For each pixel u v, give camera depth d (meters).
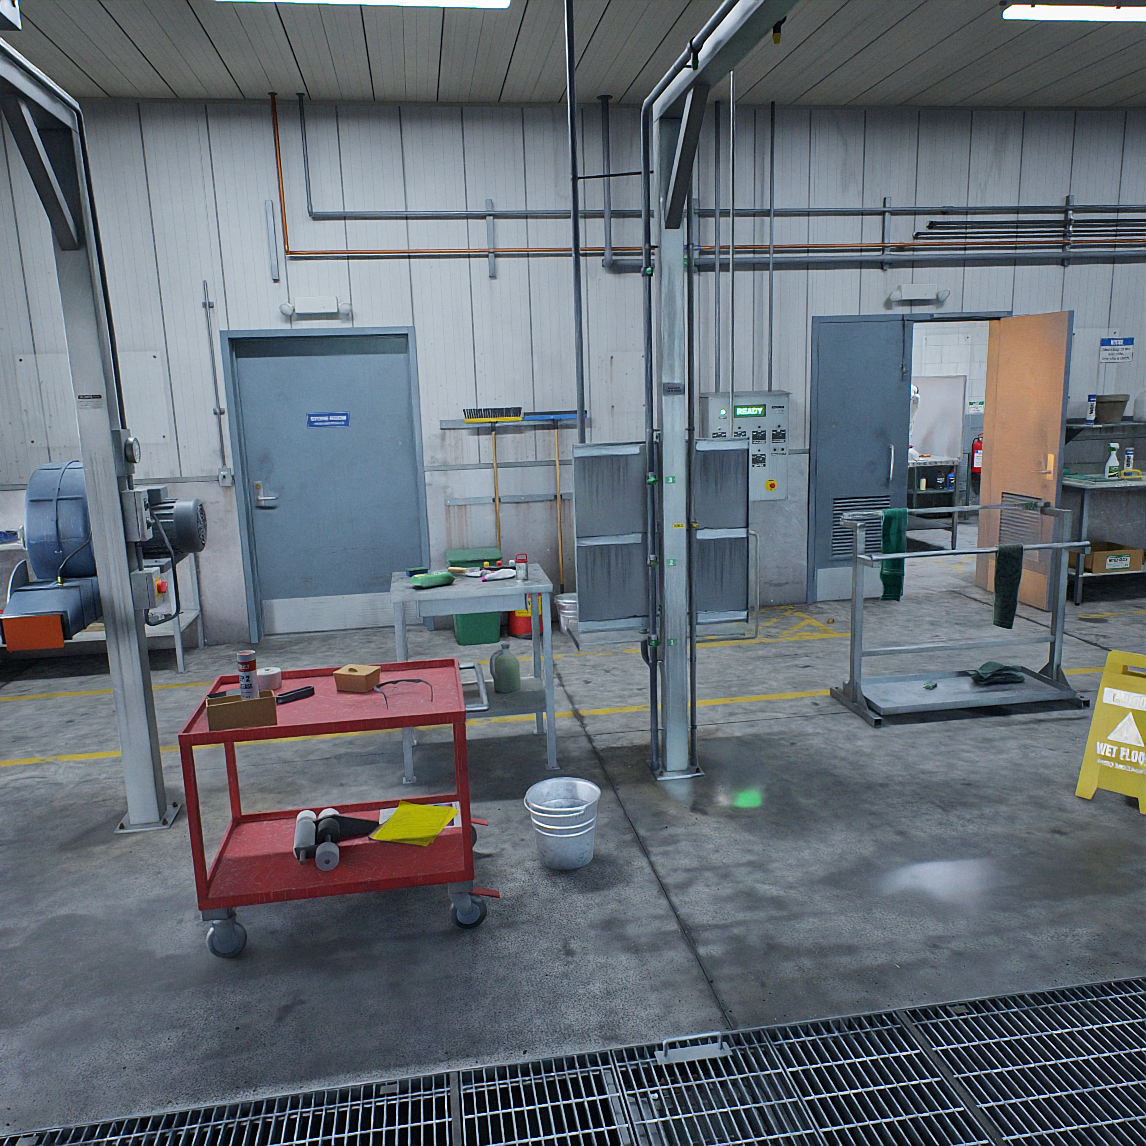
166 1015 2.748
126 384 6.332
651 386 3.985
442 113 6.320
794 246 6.781
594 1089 2.405
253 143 6.178
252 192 6.231
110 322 3.621
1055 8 4.878
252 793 4.240
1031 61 5.909
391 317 6.513
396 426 6.815
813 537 7.286
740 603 4.302
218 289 6.310
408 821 3.460
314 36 5.073
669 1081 2.424
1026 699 4.903
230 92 5.972
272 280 6.351
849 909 3.168
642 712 5.100
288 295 6.385
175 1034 2.666
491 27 5.025
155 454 6.443
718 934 3.050
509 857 3.589
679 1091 2.487
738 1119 2.476
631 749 4.595
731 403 4.178
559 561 6.940
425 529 6.811
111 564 3.740
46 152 3.437
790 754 4.472
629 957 2.945
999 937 2.988
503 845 3.683
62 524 3.821
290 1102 2.407
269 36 5.054
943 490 11.141
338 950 3.034
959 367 11.241
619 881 3.391
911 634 6.433
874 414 7.177
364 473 6.843
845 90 6.364
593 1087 2.414
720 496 4.192
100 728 5.140
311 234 6.335
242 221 6.255
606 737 4.760
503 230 6.520
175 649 6.680
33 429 6.296
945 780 4.136
